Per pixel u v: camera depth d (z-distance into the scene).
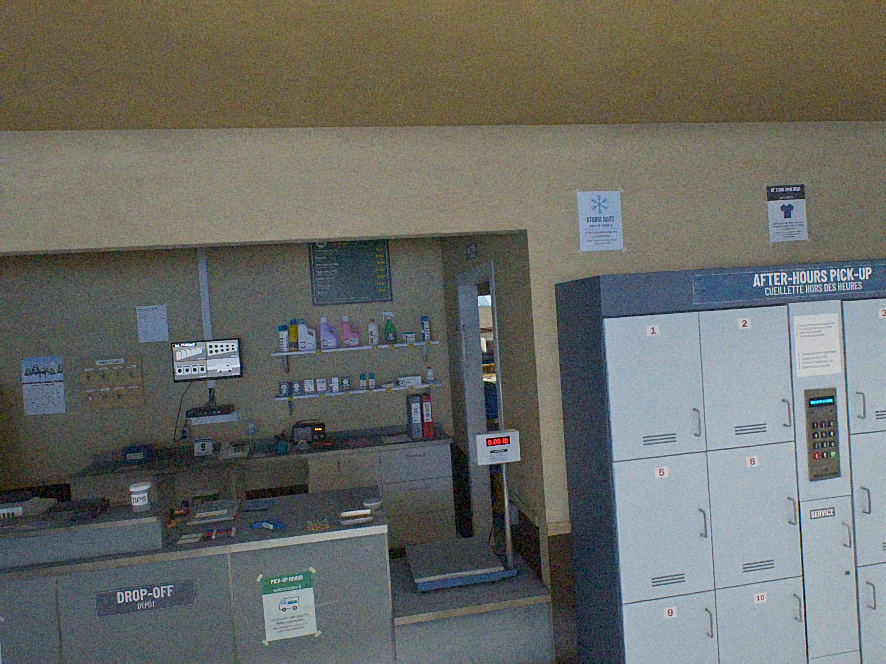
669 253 2.920
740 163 2.982
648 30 1.914
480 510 4.455
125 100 2.186
